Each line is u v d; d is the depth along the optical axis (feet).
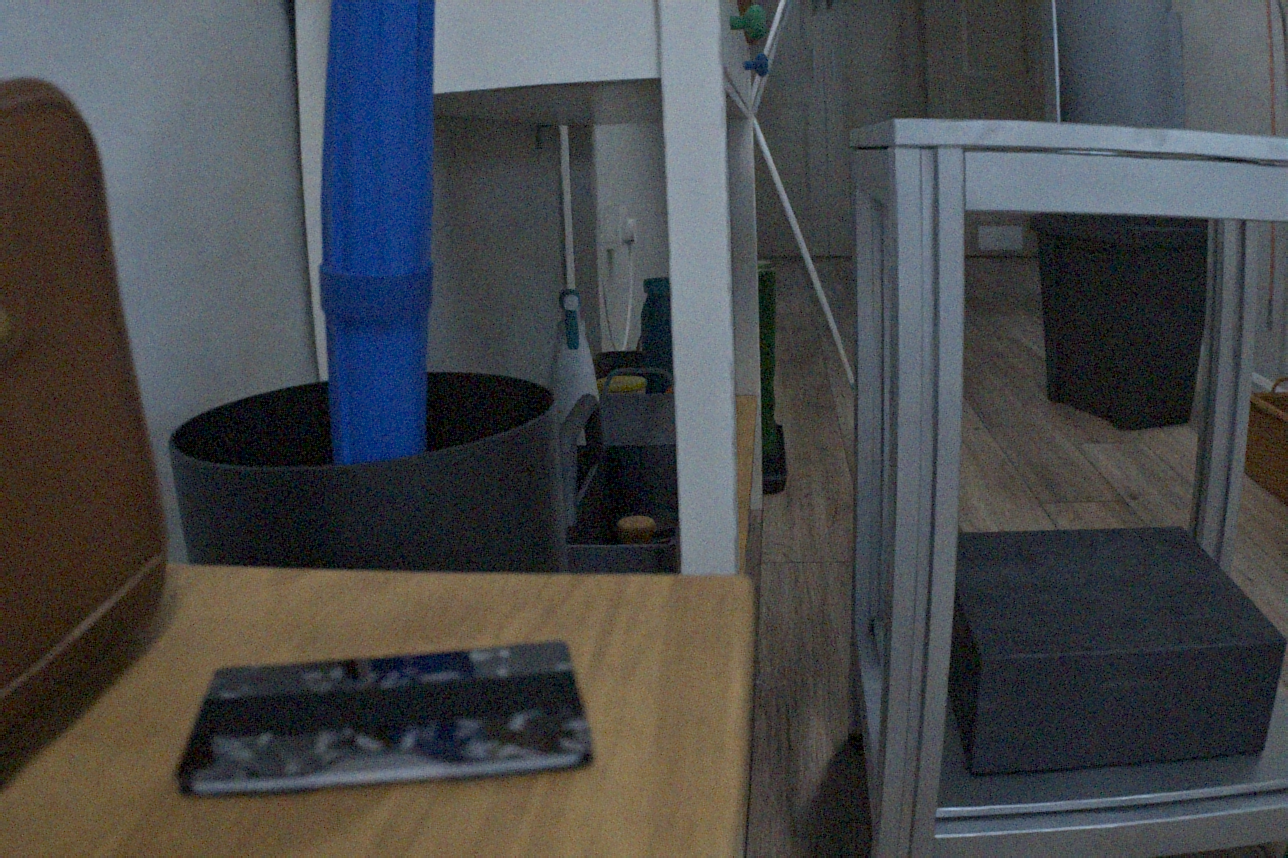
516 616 0.988
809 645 4.346
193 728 0.738
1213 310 3.091
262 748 0.720
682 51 2.204
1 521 0.659
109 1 1.600
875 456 3.274
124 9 1.651
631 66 2.254
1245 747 2.400
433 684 0.814
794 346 10.777
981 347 10.442
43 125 0.749
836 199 18.841
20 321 0.685
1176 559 2.868
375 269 1.378
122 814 0.654
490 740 0.736
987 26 17.752
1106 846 2.286
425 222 1.413
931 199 1.970
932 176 1.958
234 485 1.465
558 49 2.257
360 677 0.832
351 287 1.373
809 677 4.076
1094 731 2.425
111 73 1.637
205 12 1.949
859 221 3.071
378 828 0.658
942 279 1.986
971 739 2.484
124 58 1.673
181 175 1.916
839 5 17.913
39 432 0.715
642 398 4.703
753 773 3.437
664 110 2.243
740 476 4.424
